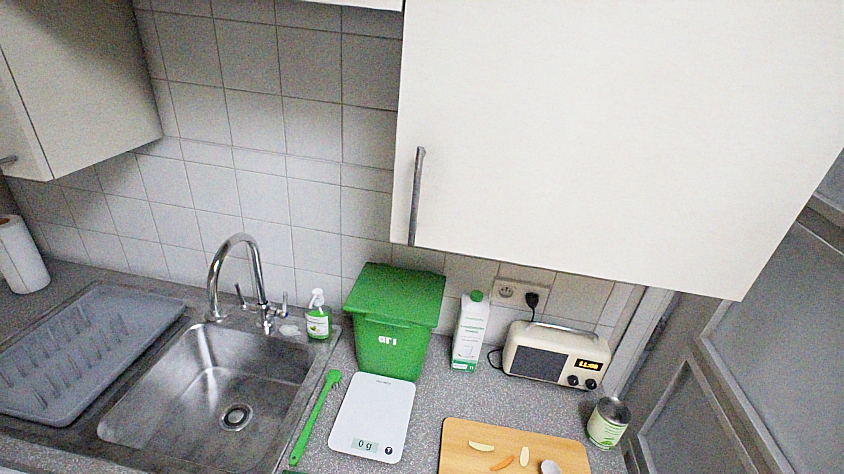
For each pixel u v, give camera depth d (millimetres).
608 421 907
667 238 616
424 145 611
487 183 624
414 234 646
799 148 523
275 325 1203
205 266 1276
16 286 1206
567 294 1084
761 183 552
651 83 516
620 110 538
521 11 502
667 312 2900
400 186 653
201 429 1083
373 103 920
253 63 923
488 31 520
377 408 975
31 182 1230
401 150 622
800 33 464
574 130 562
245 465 1013
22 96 722
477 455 898
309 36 872
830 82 482
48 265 1350
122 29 894
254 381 1228
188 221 1195
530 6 498
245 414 1131
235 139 1030
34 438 855
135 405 996
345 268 1177
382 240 1104
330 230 1119
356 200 1056
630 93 526
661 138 547
